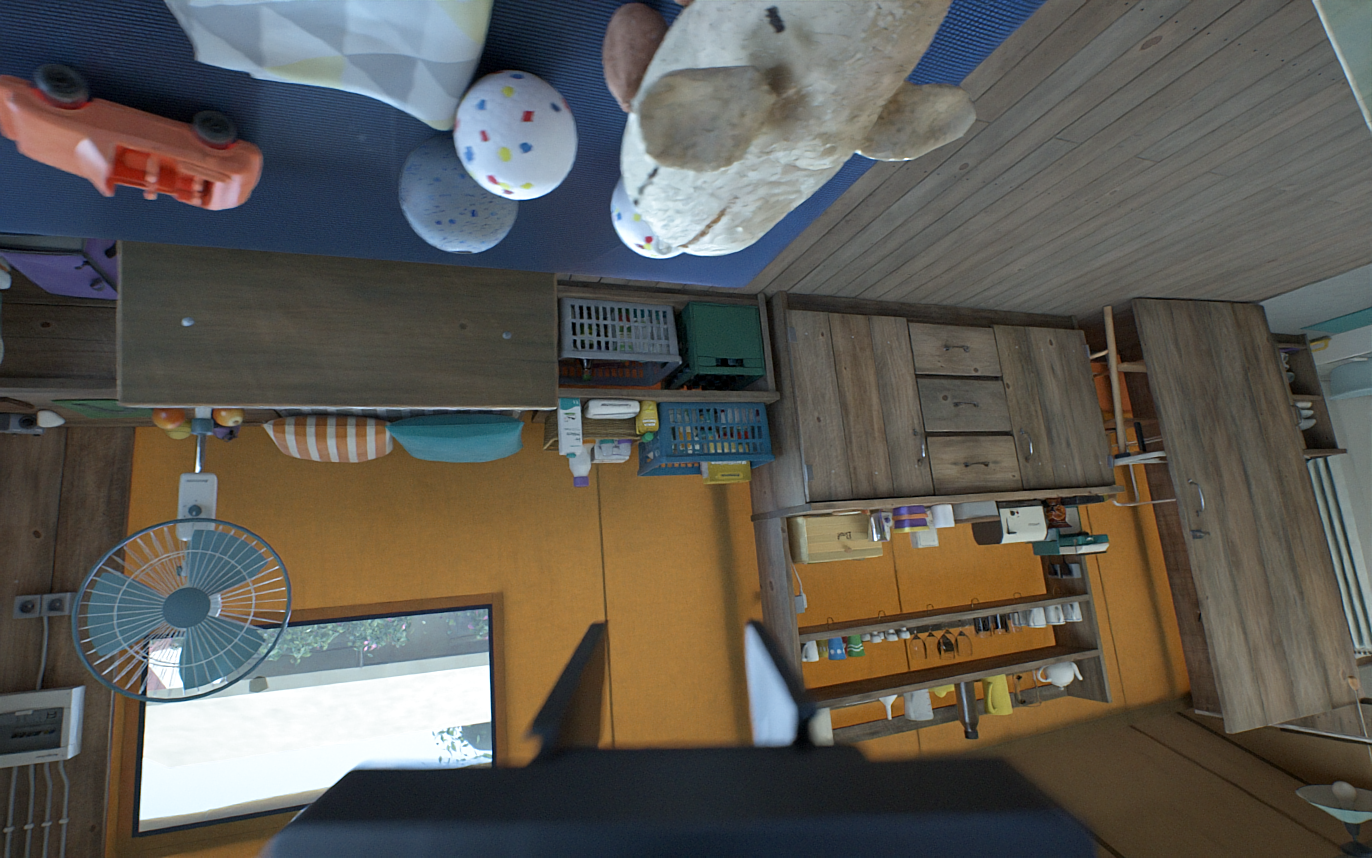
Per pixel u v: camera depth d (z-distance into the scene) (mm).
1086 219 2200
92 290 1622
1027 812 76
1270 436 3021
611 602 2625
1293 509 2961
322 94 352
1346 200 2195
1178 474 2817
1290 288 3045
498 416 2085
